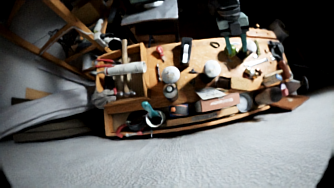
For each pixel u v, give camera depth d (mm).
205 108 370
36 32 354
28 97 340
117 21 995
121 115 607
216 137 357
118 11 1030
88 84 1002
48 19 440
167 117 569
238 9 188
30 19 238
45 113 348
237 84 474
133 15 670
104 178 152
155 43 1591
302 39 1120
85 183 119
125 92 544
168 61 576
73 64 857
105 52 699
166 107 580
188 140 401
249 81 493
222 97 367
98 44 594
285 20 1271
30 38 309
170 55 582
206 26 1536
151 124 486
